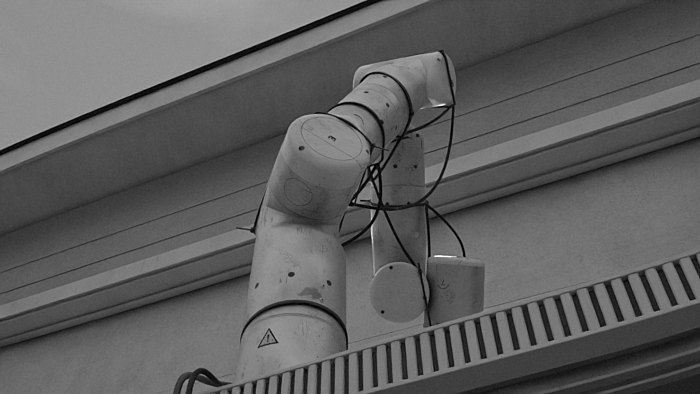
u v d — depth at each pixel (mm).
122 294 3073
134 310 3132
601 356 489
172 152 3480
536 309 486
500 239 2518
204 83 3224
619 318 455
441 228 2685
